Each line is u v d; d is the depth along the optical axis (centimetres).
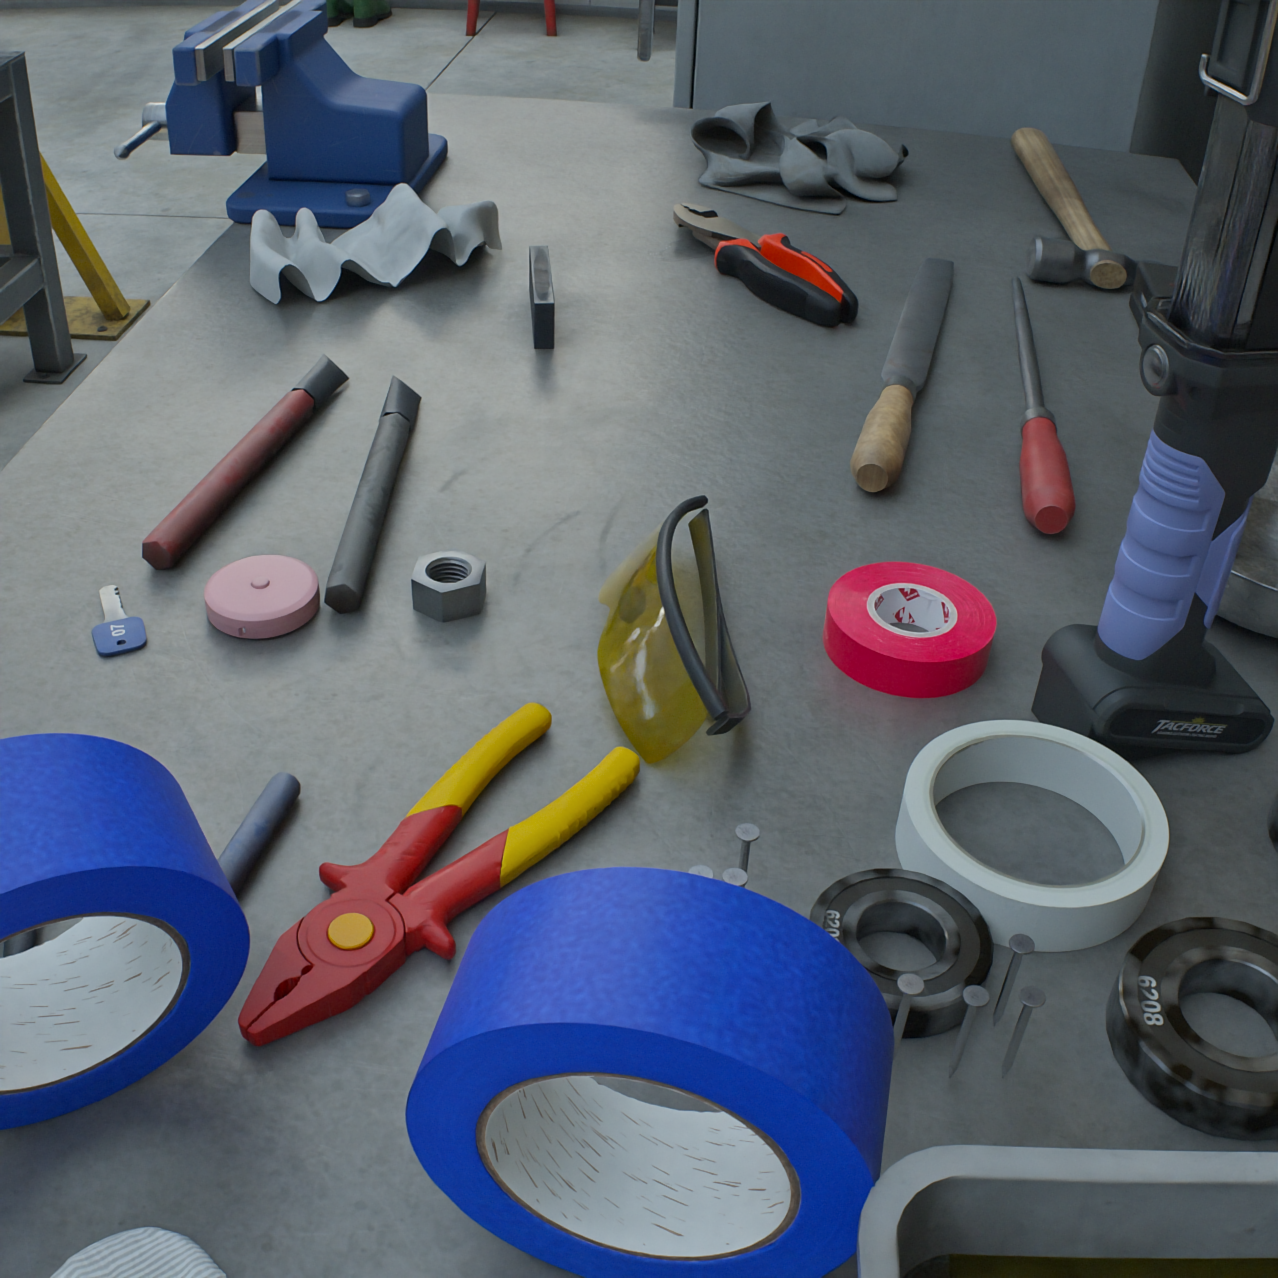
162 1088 41.6
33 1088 38.9
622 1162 38.0
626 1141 38.6
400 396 74.4
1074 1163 32.3
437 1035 33.5
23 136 232.8
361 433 74.1
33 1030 40.1
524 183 106.0
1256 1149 41.0
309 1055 43.0
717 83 132.0
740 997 31.3
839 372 81.8
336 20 484.9
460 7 508.5
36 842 33.8
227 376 79.0
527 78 432.2
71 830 34.5
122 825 35.6
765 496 70.3
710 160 108.7
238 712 55.8
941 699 58.1
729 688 56.6
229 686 57.1
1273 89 38.7
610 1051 30.8
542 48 463.8
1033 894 46.4
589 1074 31.7
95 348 271.0
